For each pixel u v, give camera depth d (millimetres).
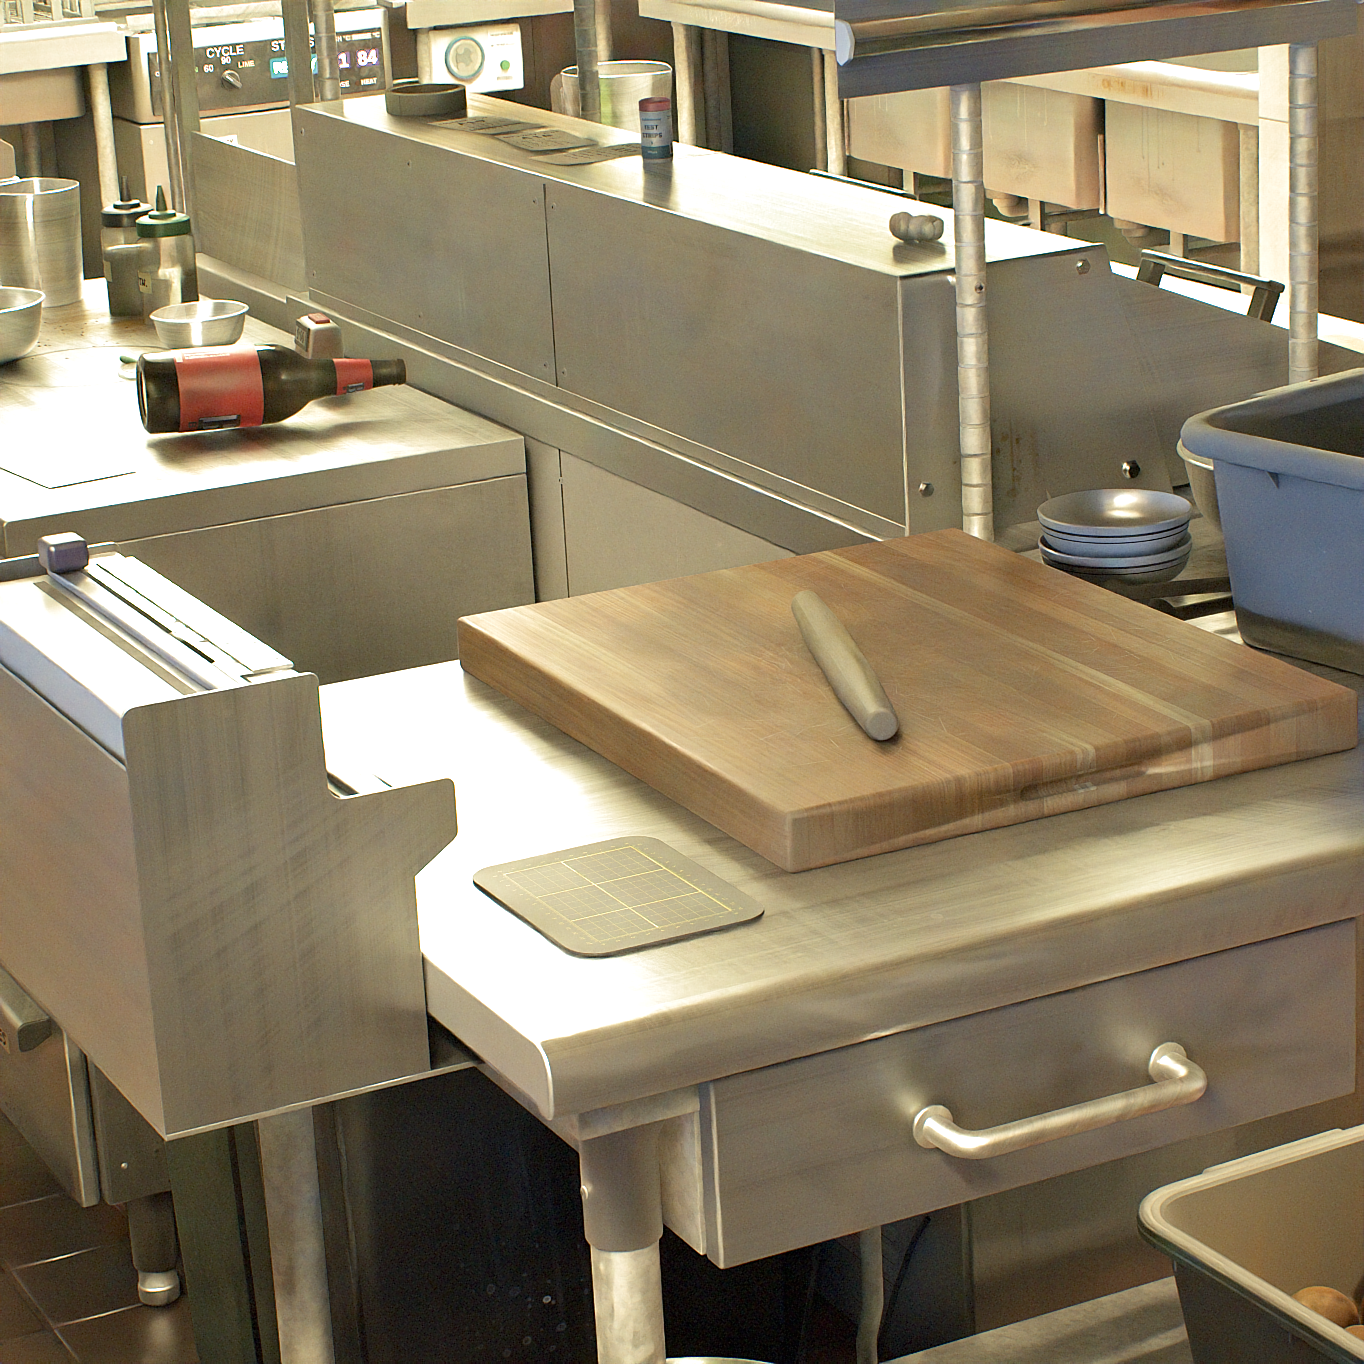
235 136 7721
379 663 3611
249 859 2065
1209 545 2929
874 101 7080
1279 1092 2255
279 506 3520
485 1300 3143
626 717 2429
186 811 2040
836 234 3110
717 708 2435
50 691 2160
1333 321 3666
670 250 3284
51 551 2305
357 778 2134
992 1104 2153
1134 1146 2212
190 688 2074
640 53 8887
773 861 2249
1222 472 2605
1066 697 2417
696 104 8992
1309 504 2543
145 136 7632
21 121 7608
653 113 3531
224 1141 3356
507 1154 3111
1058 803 2309
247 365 3679
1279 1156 3032
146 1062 2092
